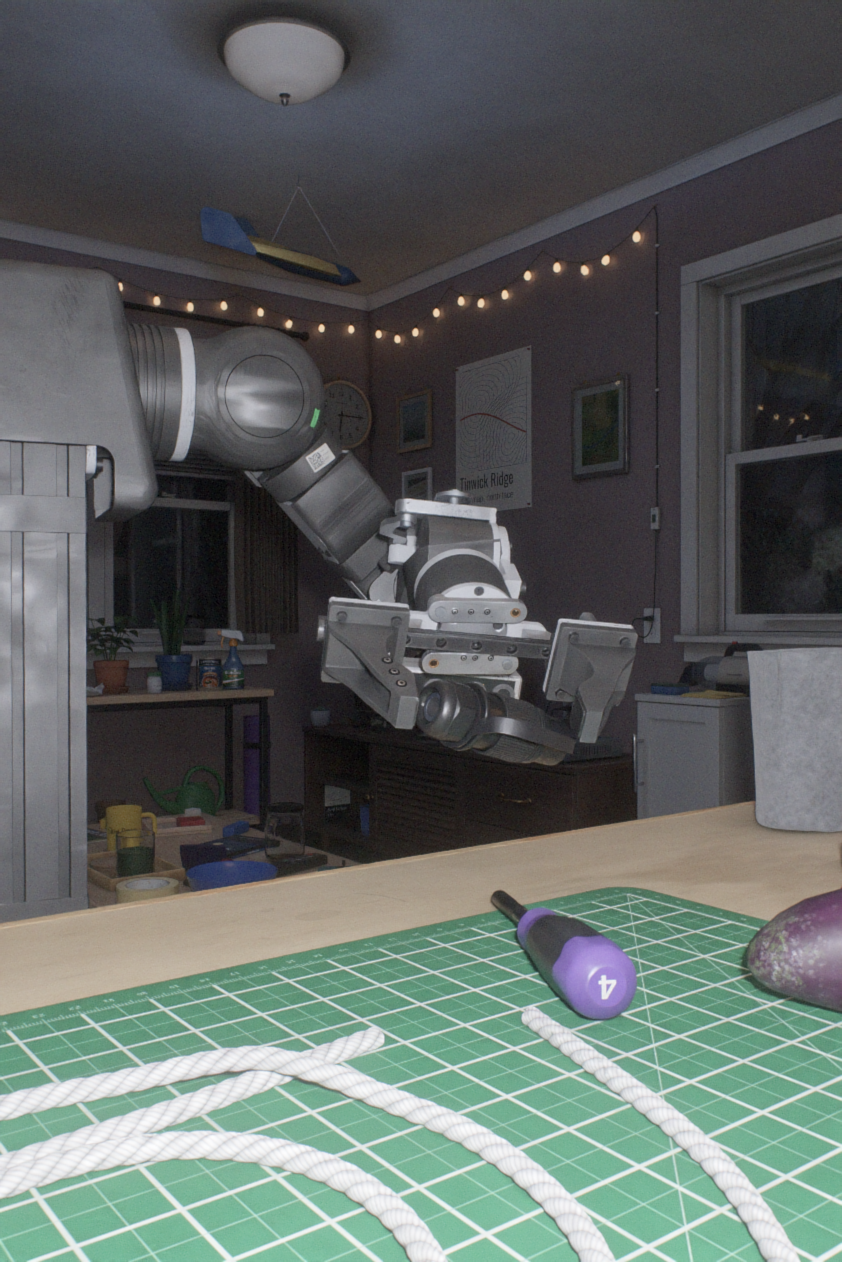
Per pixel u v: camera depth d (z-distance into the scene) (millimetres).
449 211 3839
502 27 2646
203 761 4432
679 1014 383
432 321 4528
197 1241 243
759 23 2631
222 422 784
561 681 599
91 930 496
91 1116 305
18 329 718
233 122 3148
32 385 722
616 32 2670
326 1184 268
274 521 4497
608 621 3741
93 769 4160
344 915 520
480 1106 311
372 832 4099
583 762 3358
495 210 3830
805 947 366
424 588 635
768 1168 275
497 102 3030
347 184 3599
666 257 3525
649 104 3044
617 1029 369
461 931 485
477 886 576
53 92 2967
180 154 3364
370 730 4342
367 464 4902
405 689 525
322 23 2627
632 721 3656
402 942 469
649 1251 239
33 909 752
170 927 501
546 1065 339
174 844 2619
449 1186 267
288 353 796
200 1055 321
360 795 4686
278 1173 273
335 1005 392
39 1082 327
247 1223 251
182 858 2332
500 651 604
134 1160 276
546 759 558
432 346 4529
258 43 2574
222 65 2825
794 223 3145
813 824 715
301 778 4707
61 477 767
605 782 3325
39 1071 335
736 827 738
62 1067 338
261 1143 276
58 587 767
